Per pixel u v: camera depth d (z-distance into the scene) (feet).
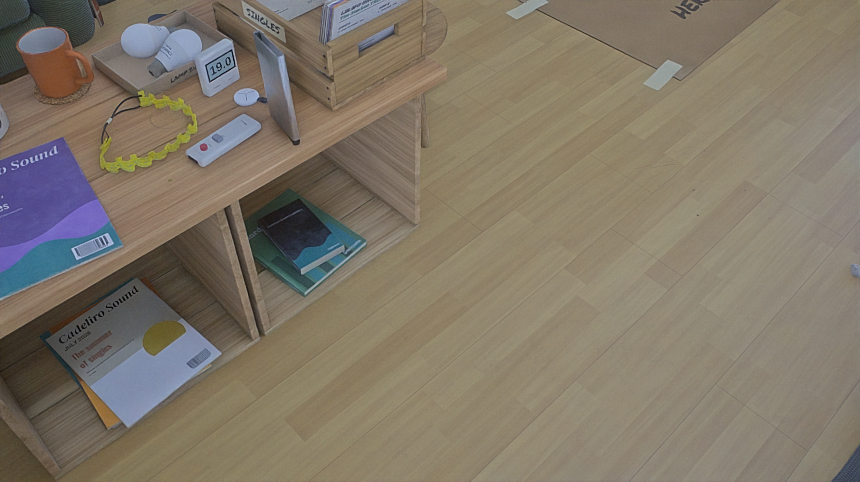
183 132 3.936
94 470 4.194
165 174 3.718
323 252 5.099
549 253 5.332
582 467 4.255
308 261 5.043
